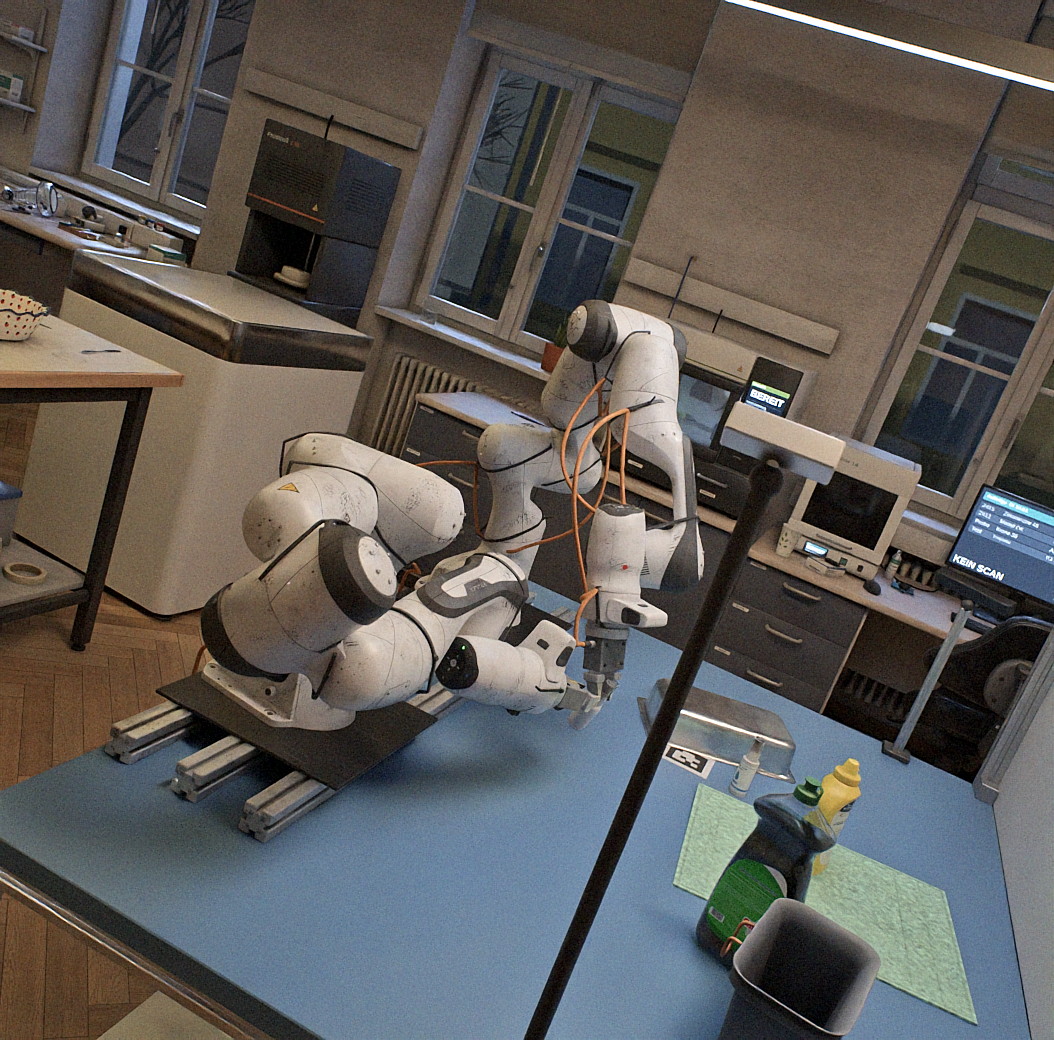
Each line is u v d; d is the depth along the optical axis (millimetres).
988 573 4003
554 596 2492
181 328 3119
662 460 1657
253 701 1428
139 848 1155
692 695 1990
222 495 3295
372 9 4711
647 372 1663
